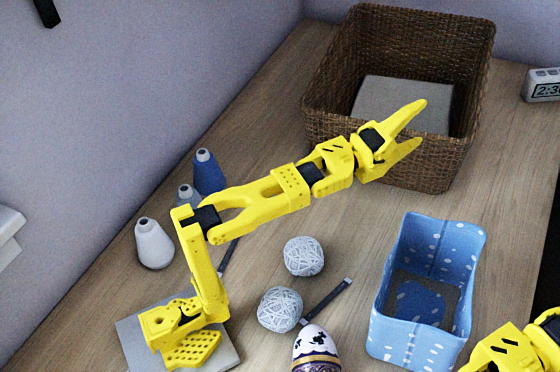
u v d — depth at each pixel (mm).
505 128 1013
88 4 678
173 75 901
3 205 645
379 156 605
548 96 1045
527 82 1041
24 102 635
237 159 1000
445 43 1057
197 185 914
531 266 800
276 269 825
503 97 1076
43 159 691
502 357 440
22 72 618
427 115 1012
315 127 873
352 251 839
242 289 804
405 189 922
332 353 665
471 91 977
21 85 623
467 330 606
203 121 1046
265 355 729
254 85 1157
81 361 740
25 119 644
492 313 751
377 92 1069
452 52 1064
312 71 1179
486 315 750
